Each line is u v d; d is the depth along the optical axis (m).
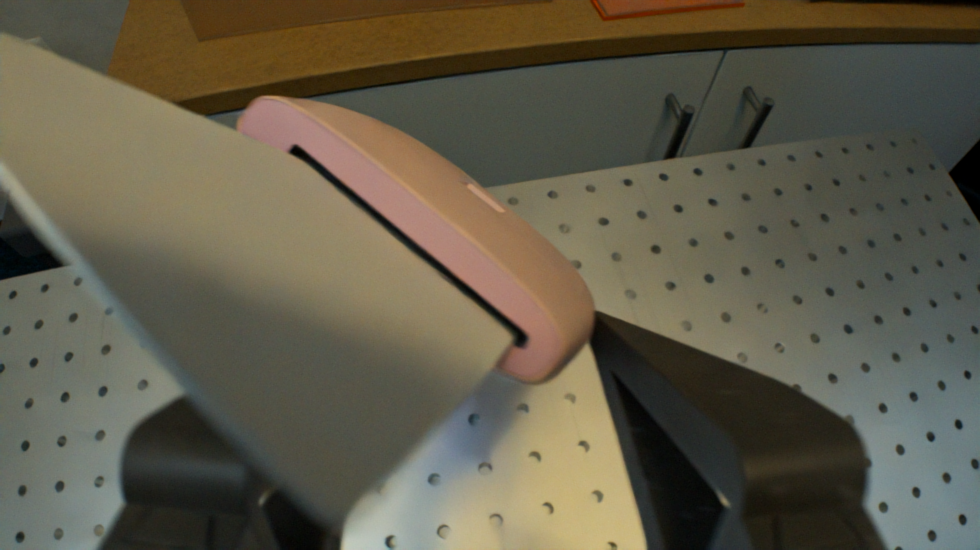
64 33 0.843
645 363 0.105
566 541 0.257
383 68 0.472
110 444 0.274
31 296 0.315
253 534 0.071
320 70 0.464
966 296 0.320
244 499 0.069
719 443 0.075
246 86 0.457
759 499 0.068
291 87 0.468
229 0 0.455
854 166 0.371
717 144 0.662
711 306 0.317
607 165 0.659
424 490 0.268
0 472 0.262
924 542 0.249
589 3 0.512
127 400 0.286
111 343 0.302
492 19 0.497
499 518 0.273
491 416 0.286
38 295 0.315
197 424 0.075
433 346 0.059
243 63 0.470
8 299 0.314
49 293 0.316
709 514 0.101
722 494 0.074
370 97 0.500
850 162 0.372
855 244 0.339
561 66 0.512
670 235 0.340
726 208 0.350
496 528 0.260
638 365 0.109
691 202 0.352
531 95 0.537
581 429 0.283
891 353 0.302
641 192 0.355
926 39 0.545
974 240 0.342
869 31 0.525
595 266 0.329
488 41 0.482
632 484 0.114
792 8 0.523
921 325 0.311
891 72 0.592
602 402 0.290
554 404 0.289
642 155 0.654
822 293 0.321
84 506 0.257
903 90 0.626
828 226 0.345
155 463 0.070
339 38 0.484
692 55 0.526
